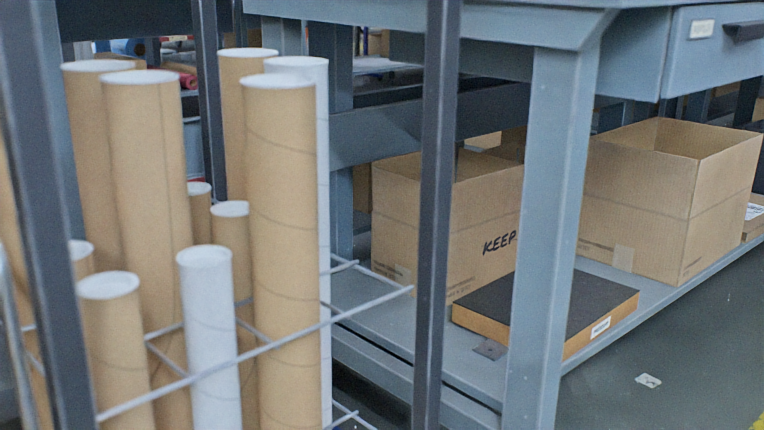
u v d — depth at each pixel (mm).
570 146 863
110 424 718
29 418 635
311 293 835
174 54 4662
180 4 1534
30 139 521
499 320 1265
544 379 981
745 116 3289
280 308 823
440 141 847
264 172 767
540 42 824
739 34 921
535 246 936
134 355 705
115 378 700
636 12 879
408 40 1172
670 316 1907
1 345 1708
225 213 921
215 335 769
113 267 900
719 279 2137
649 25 871
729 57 981
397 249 1459
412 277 1441
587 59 837
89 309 673
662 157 1473
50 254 554
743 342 1781
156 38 4061
